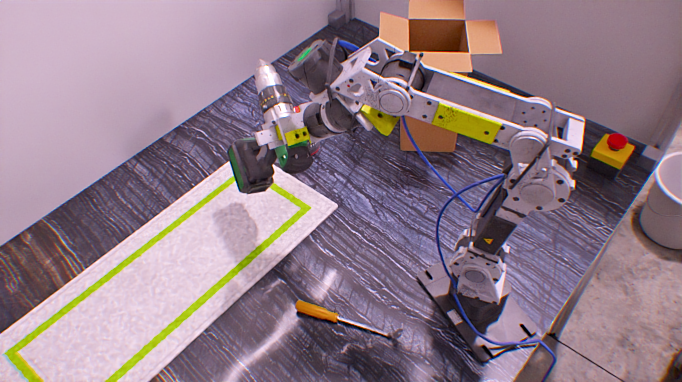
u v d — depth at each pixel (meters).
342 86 0.775
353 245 1.205
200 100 1.480
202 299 1.124
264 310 1.109
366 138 1.416
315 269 1.168
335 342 1.061
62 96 1.171
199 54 1.403
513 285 1.131
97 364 1.040
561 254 1.176
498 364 1.026
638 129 1.366
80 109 1.218
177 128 1.457
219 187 1.316
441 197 1.285
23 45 1.059
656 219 2.177
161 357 1.046
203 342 1.068
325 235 1.223
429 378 1.012
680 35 1.179
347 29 1.728
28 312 1.119
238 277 1.155
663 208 2.120
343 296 1.125
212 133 1.442
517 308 1.086
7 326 1.100
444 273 1.141
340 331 1.076
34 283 1.163
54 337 1.078
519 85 1.515
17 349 1.064
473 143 1.395
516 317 1.074
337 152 1.386
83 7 1.114
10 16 1.017
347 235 1.222
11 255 1.210
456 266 0.988
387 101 0.763
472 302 1.023
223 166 1.359
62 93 1.167
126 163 1.380
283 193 1.299
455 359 1.034
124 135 1.343
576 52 1.353
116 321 1.097
